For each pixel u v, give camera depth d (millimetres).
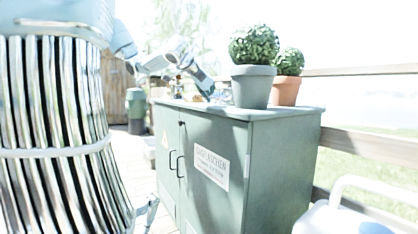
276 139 492
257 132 443
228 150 492
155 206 825
